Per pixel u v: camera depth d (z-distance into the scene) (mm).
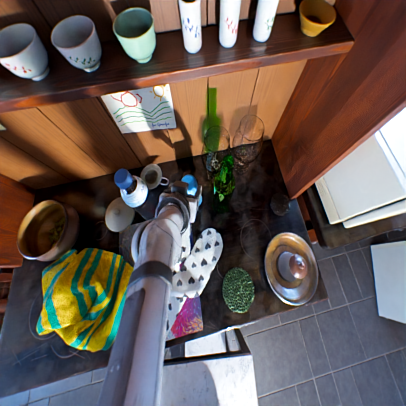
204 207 521
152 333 134
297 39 267
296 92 427
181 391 476
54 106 331
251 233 496
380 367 1094
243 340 604
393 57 222
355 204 472
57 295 386
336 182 526
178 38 267
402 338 1143
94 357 403
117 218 490
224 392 476
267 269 453
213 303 439
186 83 353
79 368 396
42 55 222
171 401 470
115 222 487
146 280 160
